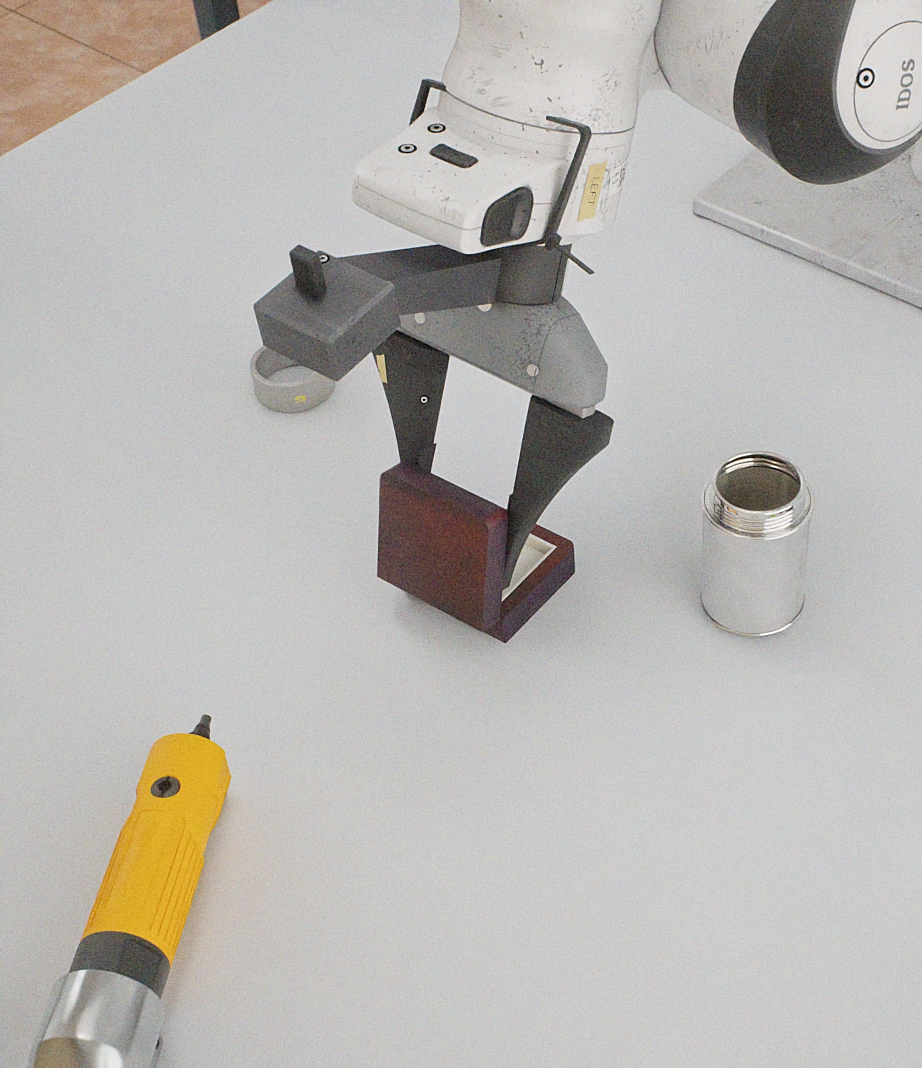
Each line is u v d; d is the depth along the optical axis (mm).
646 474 978
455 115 742
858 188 1139
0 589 930
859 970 760
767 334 1059
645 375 1036
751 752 843
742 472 880
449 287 748
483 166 725
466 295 763
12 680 886
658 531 947
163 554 945
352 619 909
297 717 865
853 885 790
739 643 891
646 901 787
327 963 770
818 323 1065
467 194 710
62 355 1063
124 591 927
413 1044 742
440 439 1002
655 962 766
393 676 882
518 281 781
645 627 900
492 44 722
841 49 686
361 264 716
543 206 739
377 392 1032
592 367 794
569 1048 739
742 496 892
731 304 1080
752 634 891
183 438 1008
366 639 899
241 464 992
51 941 781
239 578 931
